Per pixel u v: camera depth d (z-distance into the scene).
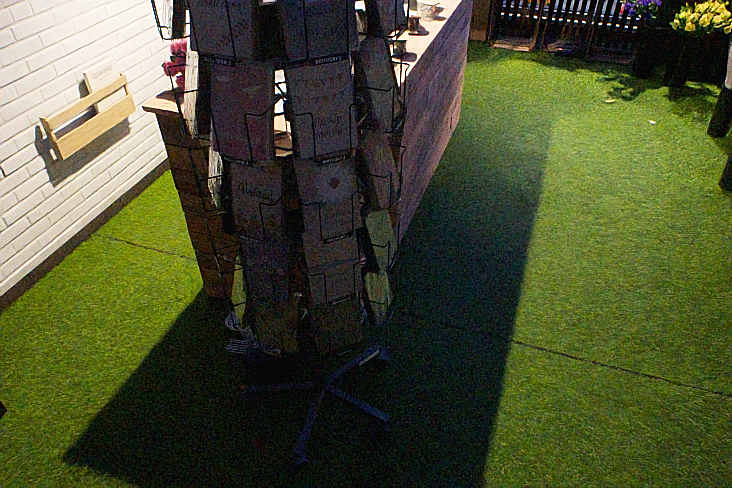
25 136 2.242
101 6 2.468
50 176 2.405
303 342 2.036
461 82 3.328
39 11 2.181
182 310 2.312
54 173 2.419
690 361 2.097
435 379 2.044
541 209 2.851
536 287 2.395
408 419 1.909
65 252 2.559
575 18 4.733
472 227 2.718
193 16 0.911
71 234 2.568
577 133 3.441
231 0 0.876
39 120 2.289
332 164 1.115
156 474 1.769
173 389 2.004
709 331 2.203
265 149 1.019
